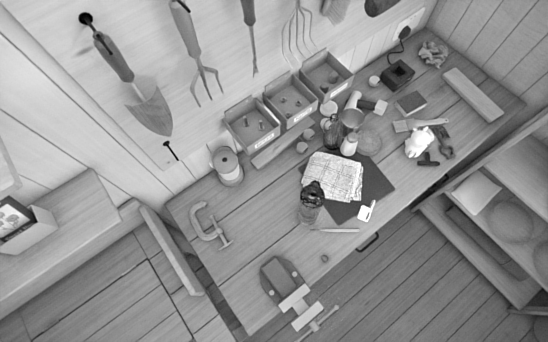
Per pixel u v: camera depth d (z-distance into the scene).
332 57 1.014
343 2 0.750
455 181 1.453
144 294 1.005
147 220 0.977
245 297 0.992
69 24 0.478
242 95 0.906
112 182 0.853
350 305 1.772
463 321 1.722
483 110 1.205
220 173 1.051
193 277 0.984
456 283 1.798
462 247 1.764
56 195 0.728
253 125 0.977
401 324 1.726
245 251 1.048
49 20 0.457
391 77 1.241
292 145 1.196
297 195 1.118
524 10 1.060
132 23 0.539
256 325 0.960
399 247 1.887
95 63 0.552
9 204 0.625
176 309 0.986
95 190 0.730
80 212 0.710
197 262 1.711
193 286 0.909
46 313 0.993
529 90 1.201
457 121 1.213
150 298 0.999
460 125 1.206
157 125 0.684
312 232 1.065
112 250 1.064
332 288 1.810
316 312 0.873
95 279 1.029
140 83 0.646
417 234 1.913
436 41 1.371
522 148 1.269
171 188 1.082
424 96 1.263
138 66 0.612
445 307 1.752
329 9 0.807
